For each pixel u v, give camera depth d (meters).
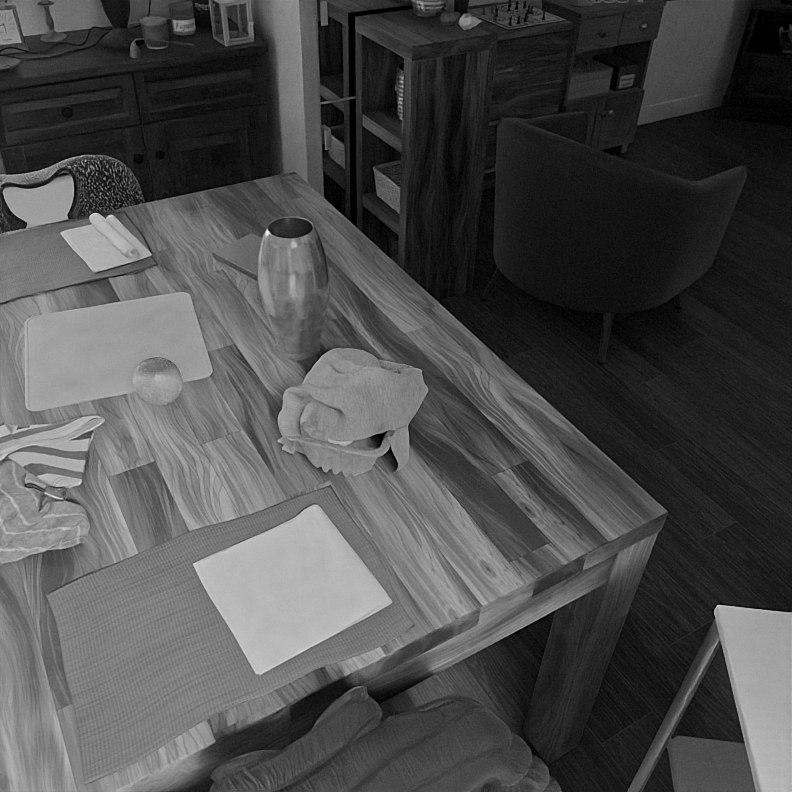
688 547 2.096
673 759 1.084
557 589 1.151
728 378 2.664
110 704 0.922
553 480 1.224
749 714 0.828
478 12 3.337
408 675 1.063
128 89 2.515
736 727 1.714
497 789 0.891
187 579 1.061
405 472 1.229
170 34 2.692
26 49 2.500
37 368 1.401
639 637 1.881
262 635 0.992
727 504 2.219
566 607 1.364
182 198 1.927
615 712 1.734
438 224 2.756
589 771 1.632
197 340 1.478
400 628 1.010
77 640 0.984
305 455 1.252
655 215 2.330
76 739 0.891
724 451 2.386
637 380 2.642
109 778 0.859
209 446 1.262
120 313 1.539
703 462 2.347
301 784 0.807
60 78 2.378
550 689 1.515
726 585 2.005
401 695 1.751
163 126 2.641
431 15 2.533
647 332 2.860
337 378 1.241
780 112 4.428
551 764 1.642
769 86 4.364
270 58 2.762
